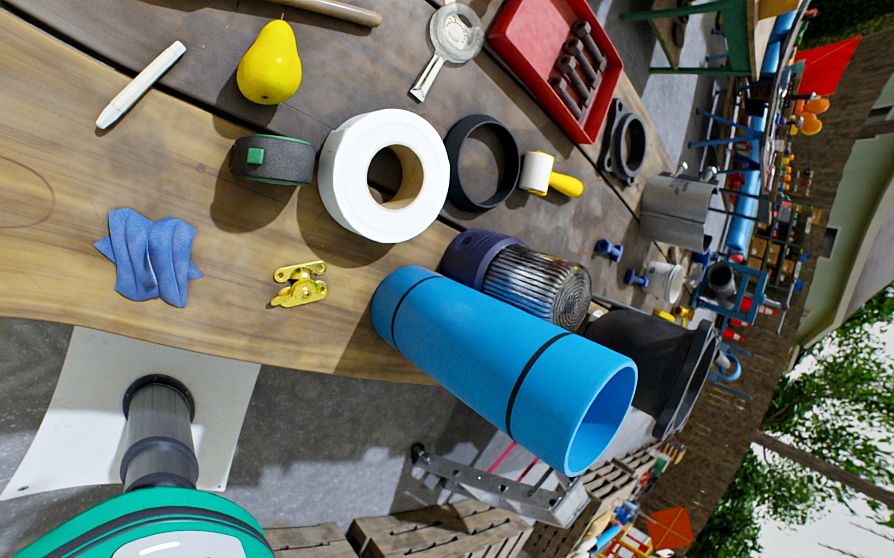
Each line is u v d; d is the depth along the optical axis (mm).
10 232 230
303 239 421
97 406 630
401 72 431
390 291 483
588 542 3129
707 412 6799
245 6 290
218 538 354
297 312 442
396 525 1801
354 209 396
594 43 606
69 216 250
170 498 366
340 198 382
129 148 269
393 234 437
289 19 325
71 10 220
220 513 401
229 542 362
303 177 335
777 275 5873
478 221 589
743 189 4874
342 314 484
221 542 352
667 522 6066
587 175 748
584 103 644
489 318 374
